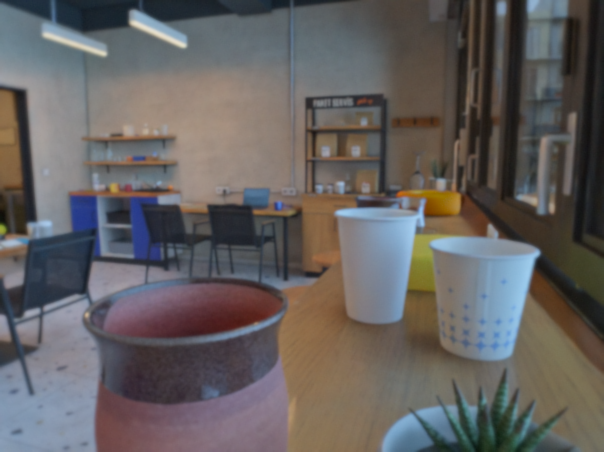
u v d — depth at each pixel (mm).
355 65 4627
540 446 155
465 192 2423
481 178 1711
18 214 7342
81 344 2947
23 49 4752
